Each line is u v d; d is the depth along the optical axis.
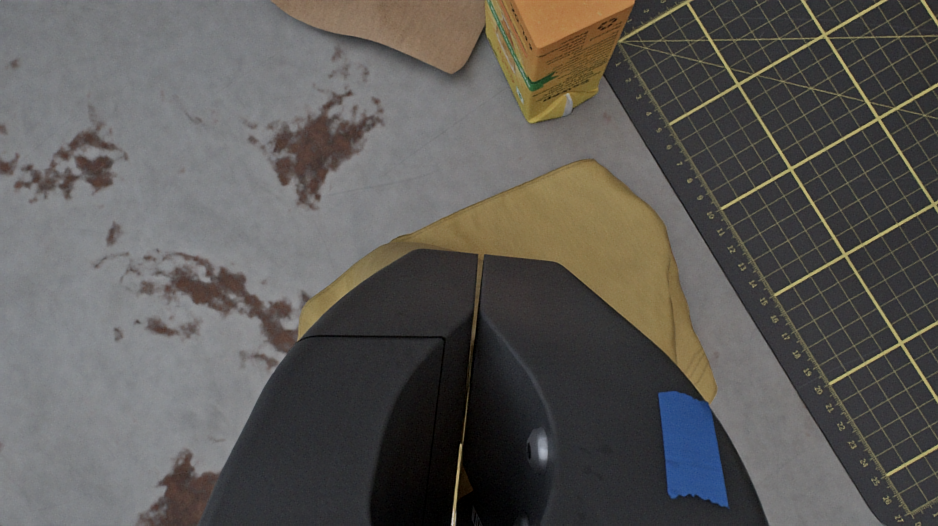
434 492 0.127
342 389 0.091
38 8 0.377
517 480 0.108
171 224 0.367
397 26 0.354
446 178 0.364
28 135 0.372
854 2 0.361
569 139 0.364
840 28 0.361
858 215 0.354
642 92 0.361
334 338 0.101
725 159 0.358
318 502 0.077
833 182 0.355
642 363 0.103
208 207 0.367
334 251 0.363
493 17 0.320
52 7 0.377
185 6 0.375
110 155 0.370
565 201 0.357
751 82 0.360
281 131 0.369
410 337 0.103
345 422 0.086
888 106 0.357
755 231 0.355
